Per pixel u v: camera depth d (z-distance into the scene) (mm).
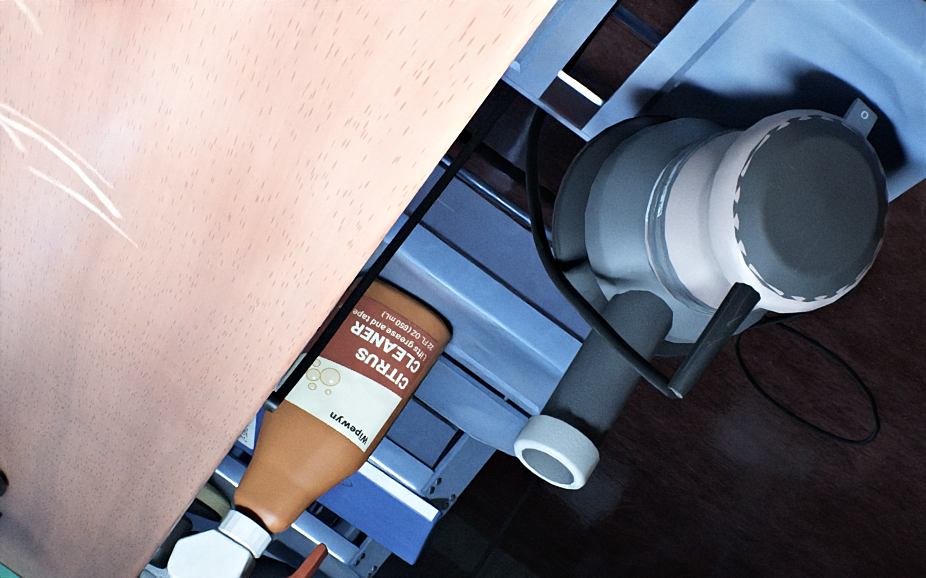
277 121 580
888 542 3990
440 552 6167
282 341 760
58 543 1584
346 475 1707
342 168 581
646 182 1114
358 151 563
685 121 1140
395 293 1733
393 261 1690
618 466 4557
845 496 3924
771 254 1028
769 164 1031
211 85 587
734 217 1029
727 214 1031
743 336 3590
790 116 1047
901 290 3109
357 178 580
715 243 1039
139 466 1126
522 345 1676
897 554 4015
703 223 1065
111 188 727
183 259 747
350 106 541
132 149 677
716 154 1085
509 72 1284
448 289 1671
